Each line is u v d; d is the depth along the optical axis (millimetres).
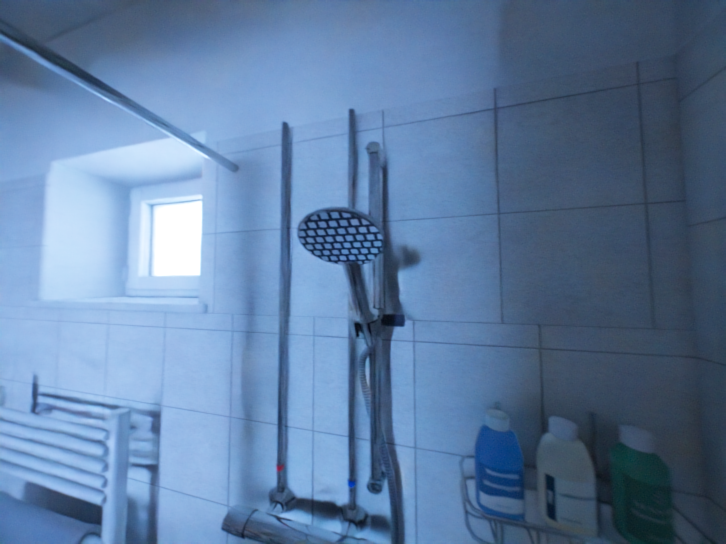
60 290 779
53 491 680
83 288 831
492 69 444
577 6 414
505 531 397
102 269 880
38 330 731
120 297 875
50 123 779
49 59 289
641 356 363
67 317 700
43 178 761
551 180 404
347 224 237
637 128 378
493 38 446
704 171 334
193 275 879
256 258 545
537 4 430
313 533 414
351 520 442
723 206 313
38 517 550
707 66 328
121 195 938
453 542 416
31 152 798
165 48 662
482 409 414
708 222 330
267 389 522
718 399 322
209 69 618
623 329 370
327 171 511
